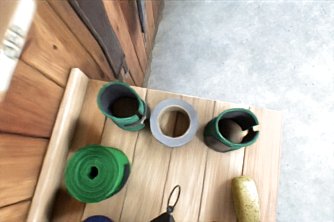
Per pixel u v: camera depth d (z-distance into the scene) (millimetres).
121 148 553
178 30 1603
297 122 1442
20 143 404
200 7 1642
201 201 523
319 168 1376
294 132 1428
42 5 399
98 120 570
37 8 388
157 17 1600
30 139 431
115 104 578
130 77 1125
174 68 1539
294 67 1526
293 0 1642
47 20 419
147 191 530
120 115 572
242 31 1593
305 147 1406
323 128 1430
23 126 404
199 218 515
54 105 492
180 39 1587
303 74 1514
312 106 1463
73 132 557
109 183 427
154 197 526
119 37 847
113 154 436
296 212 1323
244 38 1580
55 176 506
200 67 1537
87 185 422
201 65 1540
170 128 562
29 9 172
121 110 574
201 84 1510
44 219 491
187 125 563
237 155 545
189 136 509
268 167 537
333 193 1343
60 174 528
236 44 1571
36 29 394
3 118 355
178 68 1538
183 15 1629
